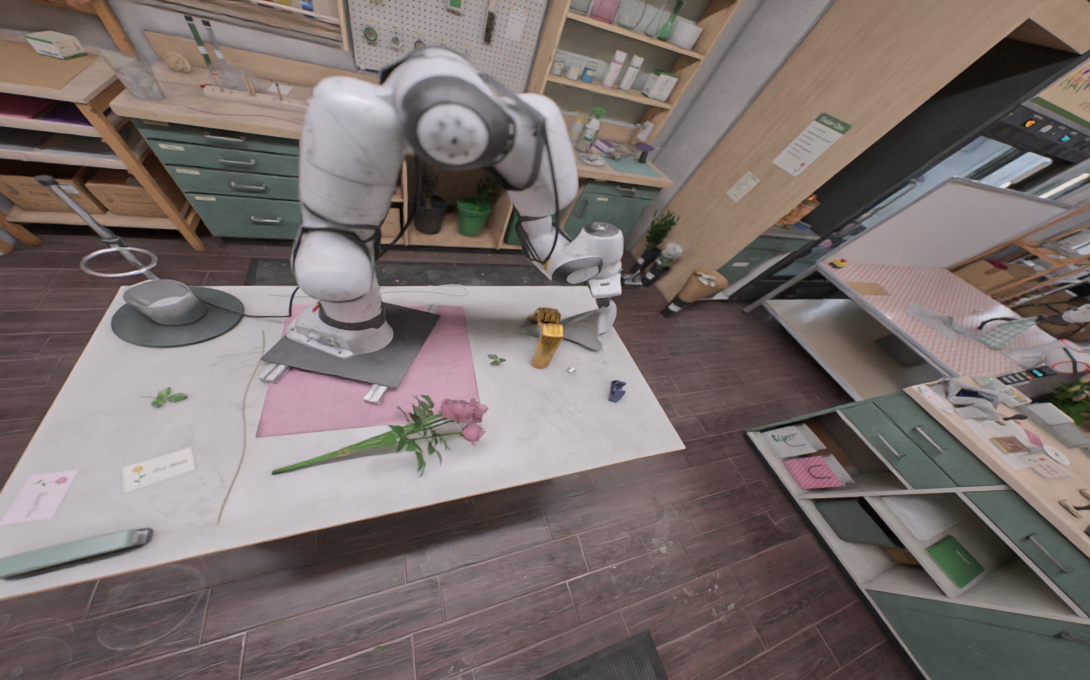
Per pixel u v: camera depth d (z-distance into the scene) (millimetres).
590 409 900
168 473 593
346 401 754
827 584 1560
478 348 942
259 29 1566
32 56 1327
